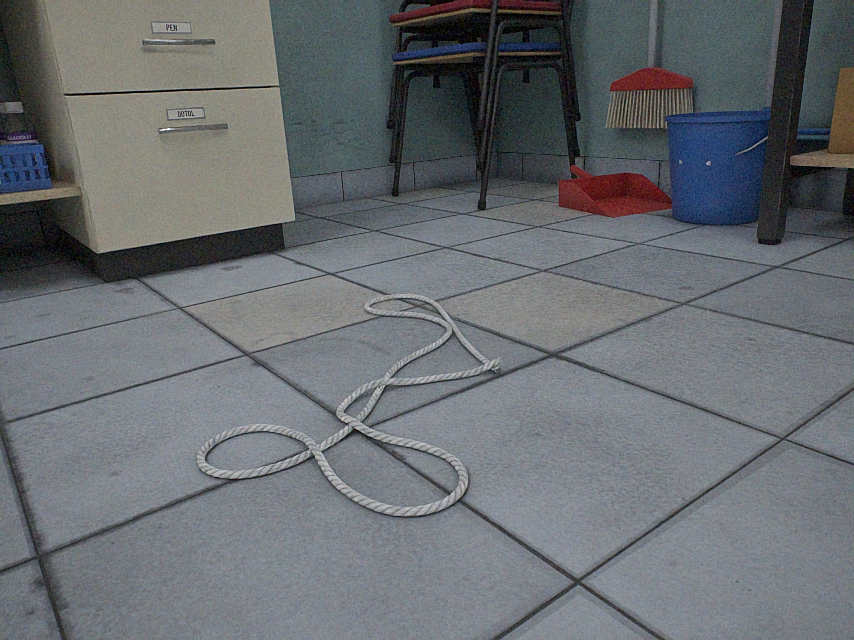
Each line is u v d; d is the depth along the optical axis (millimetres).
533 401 740
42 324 1100
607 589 460
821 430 649
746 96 1783
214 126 1305
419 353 877
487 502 564
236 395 795
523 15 1918
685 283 1137
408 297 1131
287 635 435
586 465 610
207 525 553
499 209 1925
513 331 956
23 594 485
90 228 1275
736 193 1526
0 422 757
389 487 593
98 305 1190
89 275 1410
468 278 1237
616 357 846
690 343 879
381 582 478
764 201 1345
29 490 618
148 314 1124
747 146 1479
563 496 566
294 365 875
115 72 1212
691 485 572
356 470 622
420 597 462
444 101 2388
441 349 903
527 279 1210
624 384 770
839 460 598
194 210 1357
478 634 428
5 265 1545
